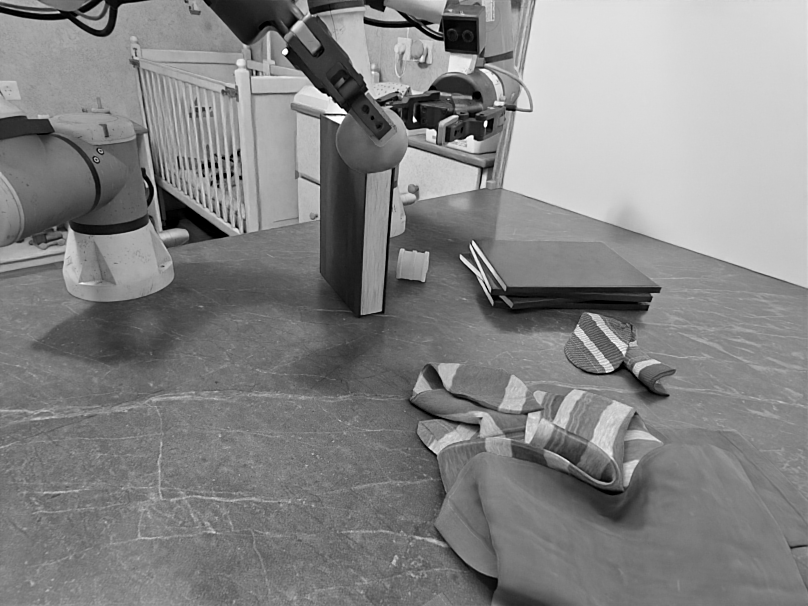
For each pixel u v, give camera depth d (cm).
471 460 38.5
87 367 51.2
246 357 54.8
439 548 36.3
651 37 91.2
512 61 65.6
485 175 137.5
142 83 269.5
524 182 119.5
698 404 53.7
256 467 41.5
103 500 37.7
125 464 40.8
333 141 61.1
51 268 248.6
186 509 37.5
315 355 56.1
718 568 32.6
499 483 35.9
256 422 46.1
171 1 269.6
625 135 99.2
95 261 61.7
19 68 240.4
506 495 35.3
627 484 38.8
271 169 209.0
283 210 220.8
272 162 208.0
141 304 62.8
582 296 69.4
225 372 52.2
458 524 36.4
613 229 103.2
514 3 170.1
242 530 36.4
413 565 35.0
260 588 32.8
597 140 103.6
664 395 54.4
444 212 104.4
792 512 41.5
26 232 49.0
